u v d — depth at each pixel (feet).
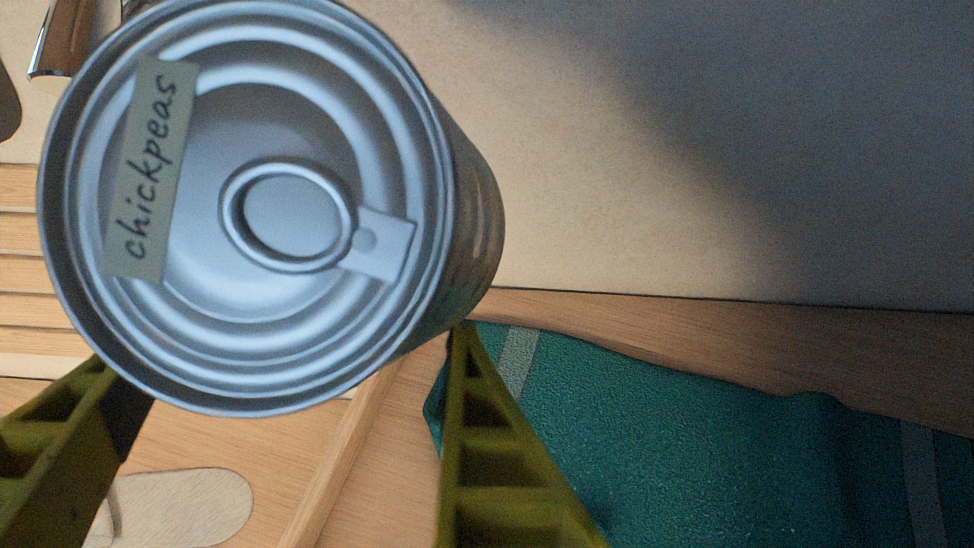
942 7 1.574
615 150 1.905
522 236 2.148
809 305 2.306
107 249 0.453
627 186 1.991
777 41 1.657
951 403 2.076
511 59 1.726
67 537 0.431
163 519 2.483
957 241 2.075
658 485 1.881
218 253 0.448
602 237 2.135
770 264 2.182
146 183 0.450
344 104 0.440
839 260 2.155
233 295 0.448
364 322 0.442
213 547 2.442
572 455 1.928
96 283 0.455
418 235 0.438
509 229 2.130
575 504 0.394
